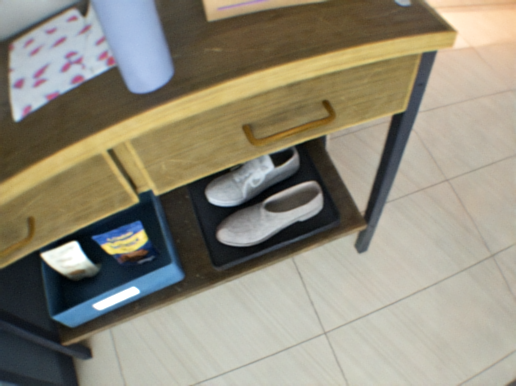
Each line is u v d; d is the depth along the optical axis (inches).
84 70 17.85
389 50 18.56
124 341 44.74
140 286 36.46
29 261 39.86
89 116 16.54
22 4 19.64
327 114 22.44
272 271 47.80
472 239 48.83
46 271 36.20
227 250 40.35
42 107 17.14
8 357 29.06
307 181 43.25
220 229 39.70
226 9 18.35
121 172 19.94
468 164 53.32
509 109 57.85
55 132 16.32
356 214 41.82
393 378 42.63
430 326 44.74
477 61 62.47
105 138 16.53
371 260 48.05
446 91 58.98
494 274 46.93
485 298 45.78
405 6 19.33
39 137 16.30
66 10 21.19
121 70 15.58
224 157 22.34
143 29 13.75
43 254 34.22
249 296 46.68
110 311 38.27
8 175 15.53
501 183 52.11
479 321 44.72
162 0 20.28
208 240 40.83
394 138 28.24
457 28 66.49
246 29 18.47
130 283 35.04
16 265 36.37
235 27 18.58
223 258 40.03
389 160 30.55
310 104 21.10
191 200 41.79
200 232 41.41
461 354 43.31
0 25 20.02
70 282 39.38
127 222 41.95
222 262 39.87
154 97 16.73
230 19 18.91
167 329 45.28
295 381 42.85
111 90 17.14
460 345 43.73
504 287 46.23
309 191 41.36
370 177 52.54
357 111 23.21
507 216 50.05
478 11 69.89
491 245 48.46
